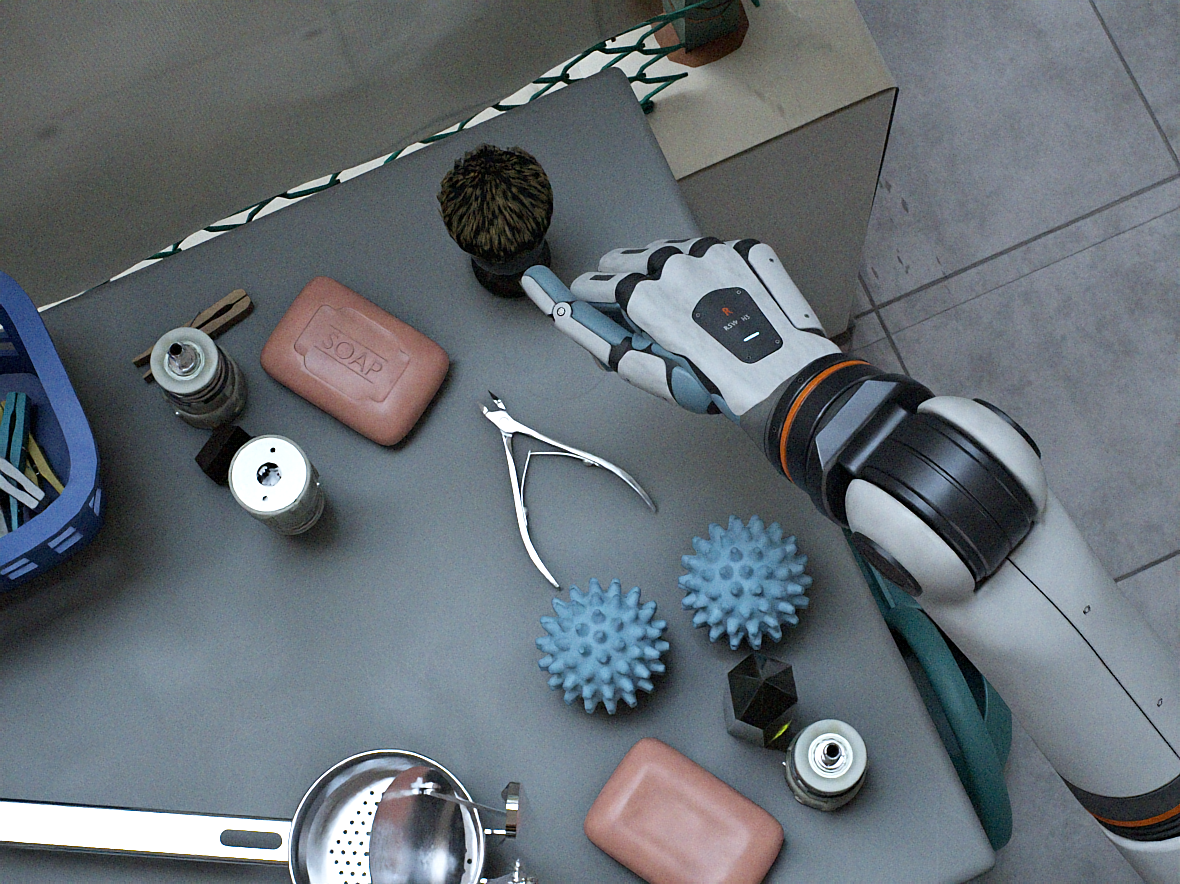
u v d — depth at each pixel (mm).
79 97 1220
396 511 1223
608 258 1065
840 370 961
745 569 1138
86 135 1258
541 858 1100
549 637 1160
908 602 1962
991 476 901
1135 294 2214
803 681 1193
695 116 1567
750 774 1183
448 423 1234
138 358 1238
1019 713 994
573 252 1254
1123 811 1023
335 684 1202
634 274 1020
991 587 938
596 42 1378
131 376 1247
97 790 1193
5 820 1134
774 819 1157
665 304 1010
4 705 1206
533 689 1198
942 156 2255
